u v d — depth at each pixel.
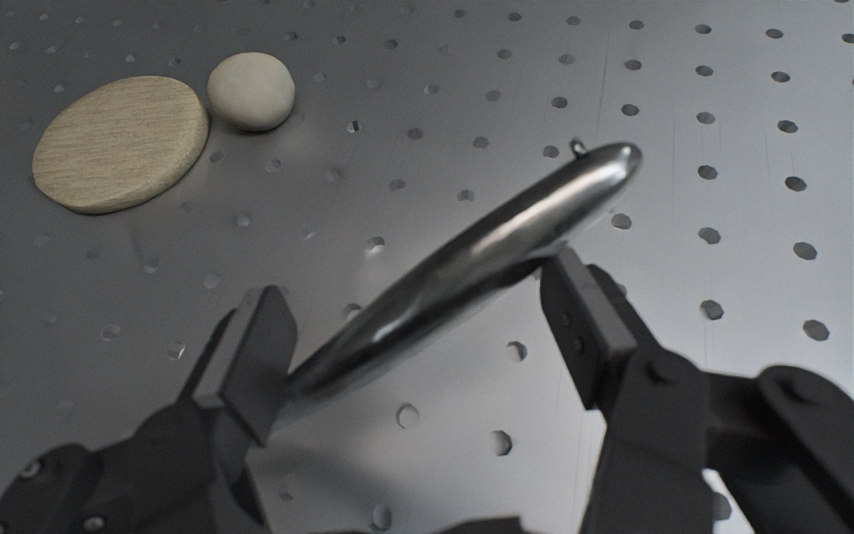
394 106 0.303
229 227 0.269
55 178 0.284
